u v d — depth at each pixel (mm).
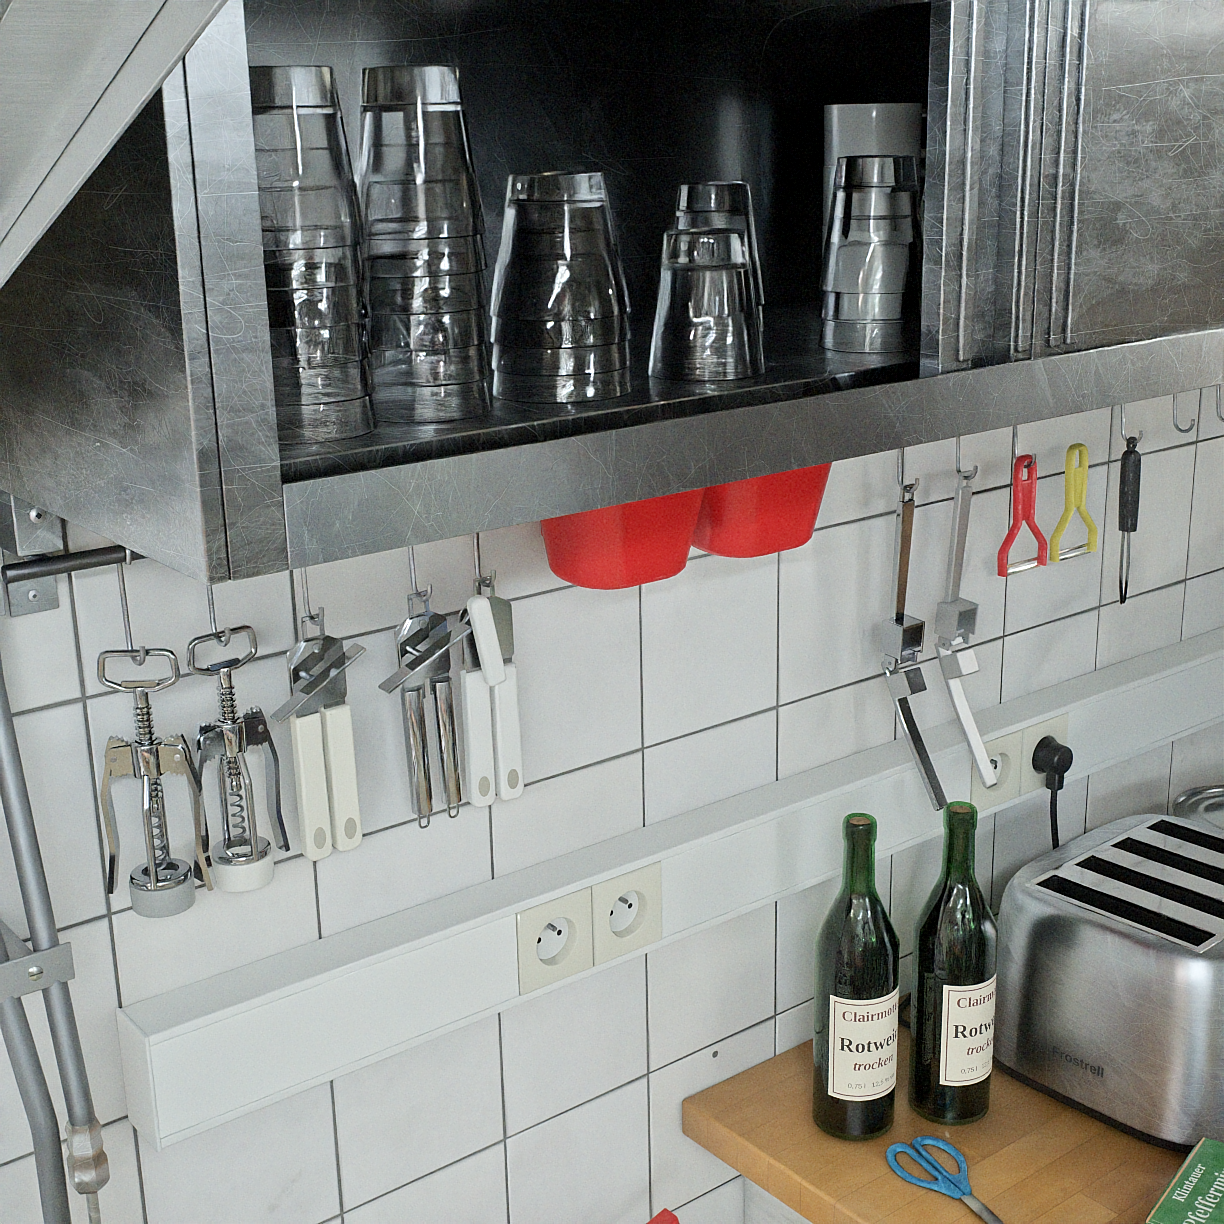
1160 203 1174
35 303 885
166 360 766
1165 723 1882
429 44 1188
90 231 807
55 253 849
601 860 1421
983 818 1796
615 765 1451
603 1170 1550
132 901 1139
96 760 1153
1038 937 1548
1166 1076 1470
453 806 1354
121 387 814
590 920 1398
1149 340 1192
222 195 743
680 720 1488
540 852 1420
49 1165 1080
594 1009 1498
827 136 1373
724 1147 1549
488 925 1334
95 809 1162
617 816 1465
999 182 1089
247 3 1094
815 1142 1520
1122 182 1143
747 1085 1611
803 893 1640
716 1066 1616
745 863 1504
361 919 1320
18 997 1067
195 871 1162
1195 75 1168
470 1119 1435
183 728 1189
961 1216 1415
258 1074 1228
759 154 1398
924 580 1652
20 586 1090
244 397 770
